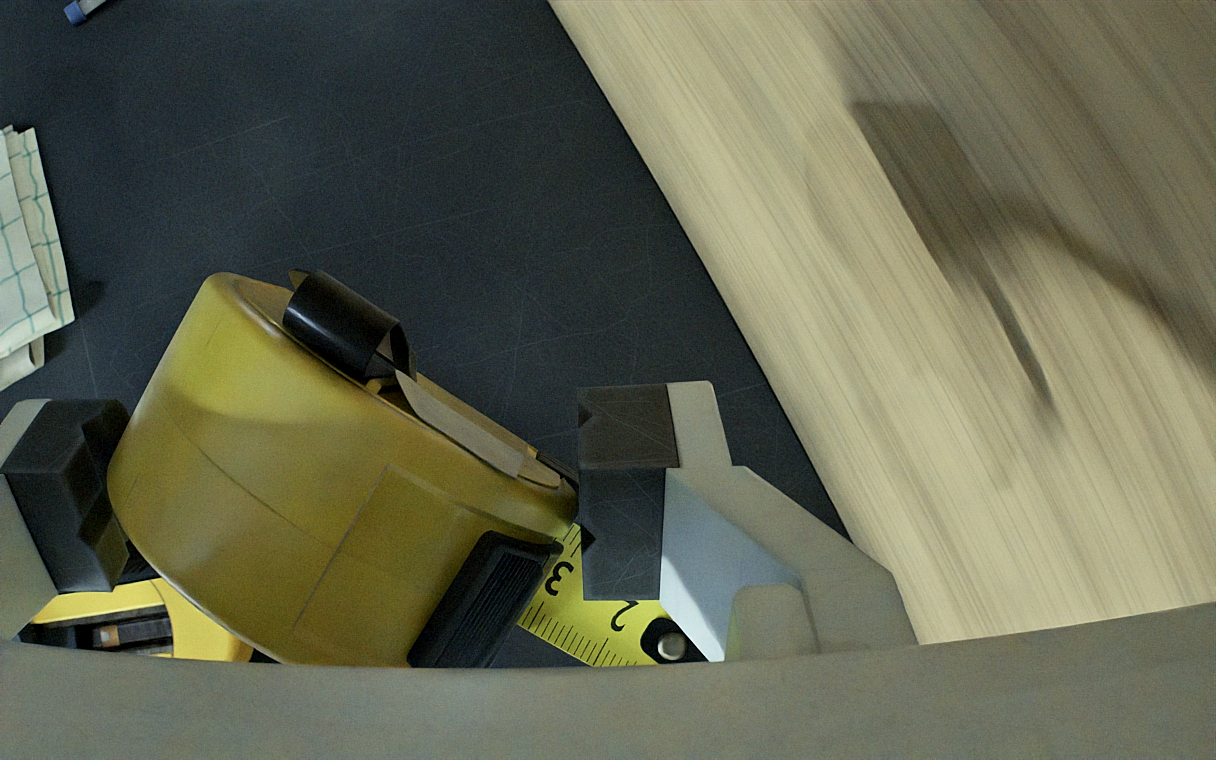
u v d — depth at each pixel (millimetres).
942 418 184
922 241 162
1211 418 105
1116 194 107
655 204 293
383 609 83
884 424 213
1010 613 187
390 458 79
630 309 284
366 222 287
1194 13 79
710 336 283
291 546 79
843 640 66
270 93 298
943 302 164
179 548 79
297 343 81
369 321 80
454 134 296
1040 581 169
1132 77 94
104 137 292
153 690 52
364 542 81
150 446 83
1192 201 94
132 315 276
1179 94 88
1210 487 110
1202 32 80
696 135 243
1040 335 138
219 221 285
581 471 87
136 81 298
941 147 142
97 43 303
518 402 275
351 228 286
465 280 284
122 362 272
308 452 78
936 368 177
